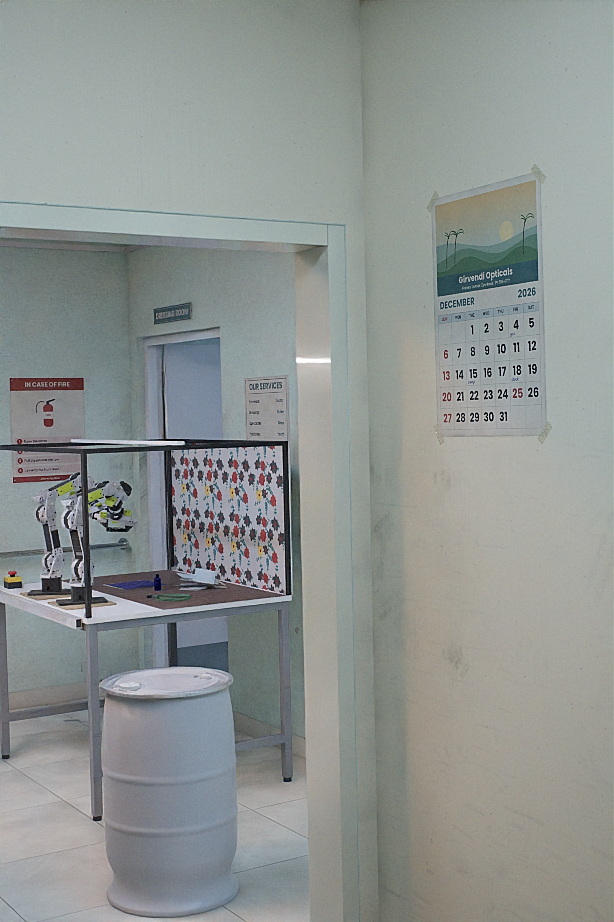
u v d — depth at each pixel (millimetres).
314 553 3161
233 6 2902
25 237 2789
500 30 2664
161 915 4234
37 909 4332
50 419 7356
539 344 2603
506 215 2671
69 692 7454
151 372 7557
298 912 4254
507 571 2718
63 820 5273
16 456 7252
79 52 2705
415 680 3012
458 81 2786
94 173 2730
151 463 7571
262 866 4690
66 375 7409
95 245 7486
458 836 2899
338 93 3061
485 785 2810
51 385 7355
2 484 7218
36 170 2660
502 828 2768
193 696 4252
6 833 5126
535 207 2596
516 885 2736
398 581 3053
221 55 2888
